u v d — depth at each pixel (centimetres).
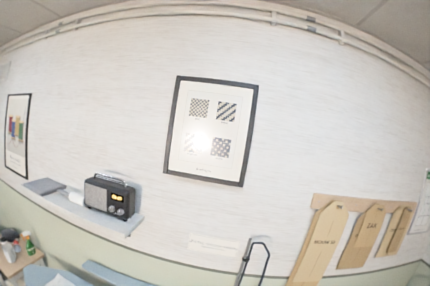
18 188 103.5
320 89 69.7
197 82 75.0
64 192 80.5
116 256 91.6
